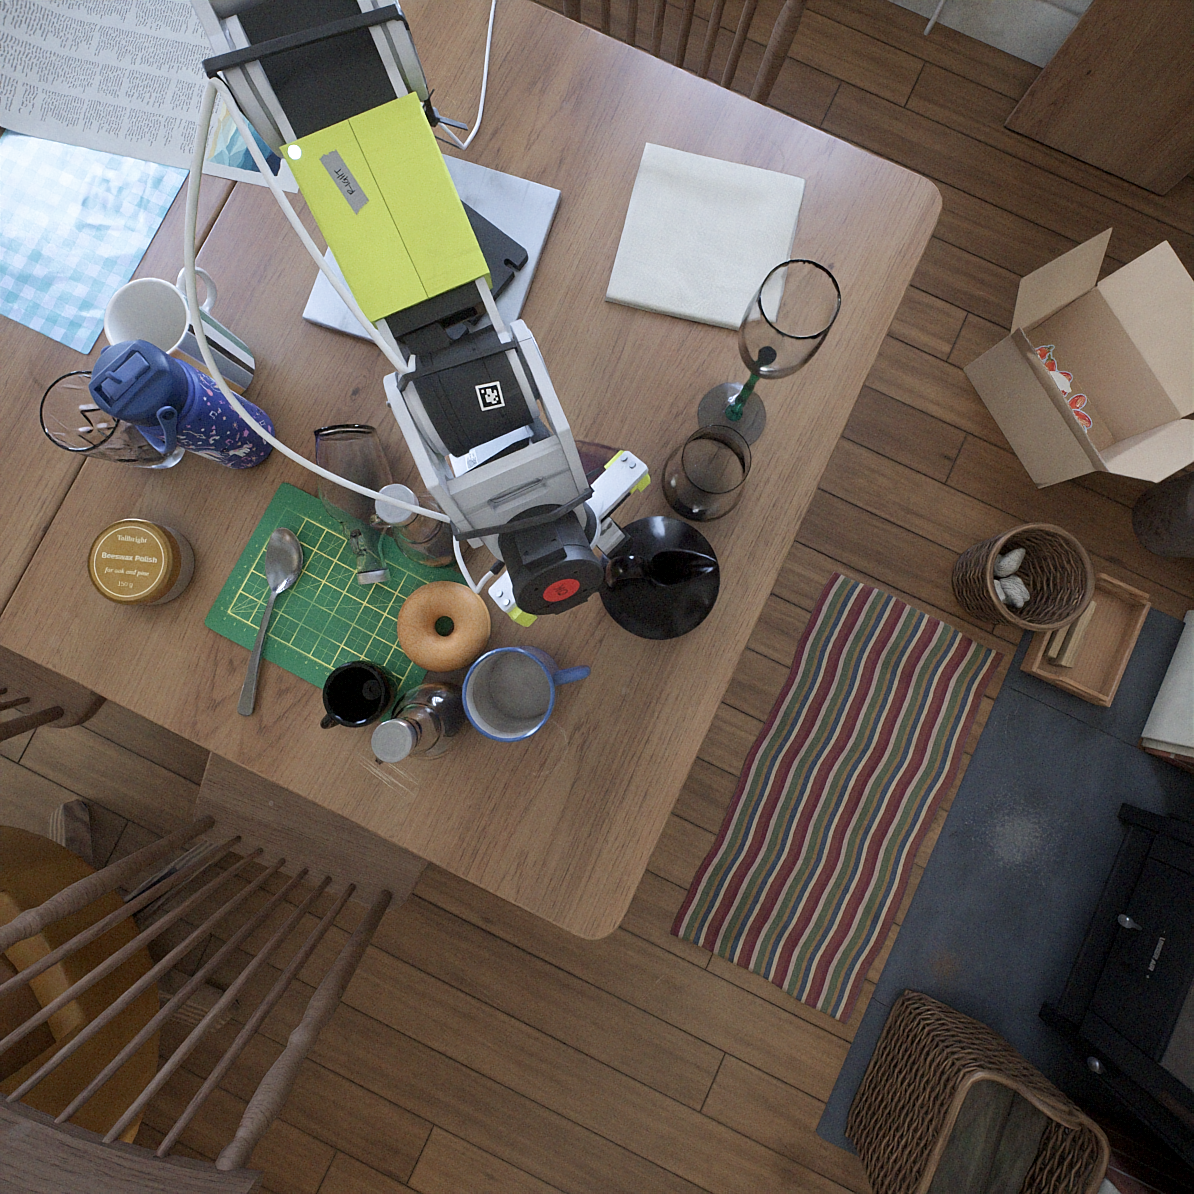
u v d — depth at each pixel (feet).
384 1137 4.130
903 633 4.355
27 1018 2.564
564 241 2.012
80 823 4.138
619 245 1.992
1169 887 3.608
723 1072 4.156
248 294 2.000
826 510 4.449
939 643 4.339
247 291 2.001
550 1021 4.183
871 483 4.463
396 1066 4.165
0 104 2.019
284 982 2.204
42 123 2.041
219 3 0.741
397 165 0.815
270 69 0.766
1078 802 4.247
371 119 0.796
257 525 1.942
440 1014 4.189
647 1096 4.145
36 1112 1.629
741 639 1.911
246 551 1.928
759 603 1.920
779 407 1.968
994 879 4.209
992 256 4.592
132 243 2.011
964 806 4.247
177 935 4.232
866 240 2.010
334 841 2.841
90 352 1.987
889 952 4.214
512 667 1.887
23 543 1.940
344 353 1.984
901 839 4.245
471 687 1.644
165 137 2.037
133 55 2.060
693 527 1.770
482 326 1.958
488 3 2.077
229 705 1.899
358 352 1.985
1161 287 3.823
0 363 1.985
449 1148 4.124
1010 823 4.238
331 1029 4.184
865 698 4.328
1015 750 4.275
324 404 1.972
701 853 4.267
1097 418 4.474
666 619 1.714
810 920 4.215
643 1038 4.174
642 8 4.752
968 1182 3.609
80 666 1.910
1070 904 4.196
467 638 1.778
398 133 0.803
